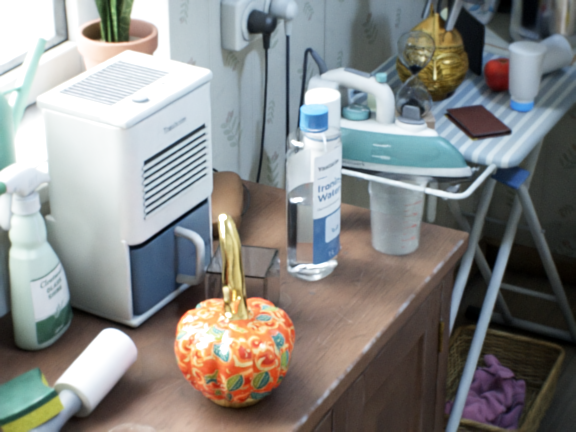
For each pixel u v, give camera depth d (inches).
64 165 69.67
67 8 82.92
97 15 84.47
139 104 68.13
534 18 104.02
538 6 103.50
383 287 75.70
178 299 74.62
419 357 80.86
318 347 70.61
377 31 109.96
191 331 64.57
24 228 67.57
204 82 71.56
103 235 70.23
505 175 94.39
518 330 135.53
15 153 70.05
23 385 64.68
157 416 65.53
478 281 143.57
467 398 119.12
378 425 76.71
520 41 105.62
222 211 80.00
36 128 78.23
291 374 68.53
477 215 113.60
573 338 131.94
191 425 64.92
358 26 106.56
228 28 87.68
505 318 134.12
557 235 142.14
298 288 75.61
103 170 68.44
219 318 64.95
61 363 69.36
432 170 87.63
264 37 88.27
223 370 63.62
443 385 85.20
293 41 97.44
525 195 105.86
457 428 115.21
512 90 95.32
